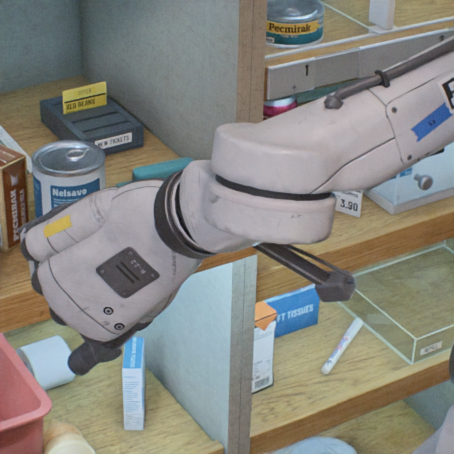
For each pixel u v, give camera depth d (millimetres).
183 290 1581
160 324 1676
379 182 818
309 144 783
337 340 1822
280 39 1416
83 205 900
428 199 1657
